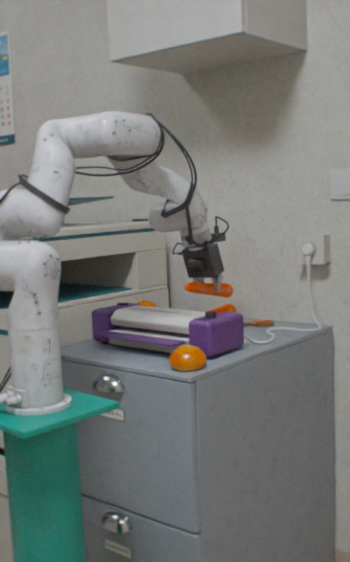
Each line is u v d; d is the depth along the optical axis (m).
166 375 1.426
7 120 2.669
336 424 1.895
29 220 1.266
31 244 1.246
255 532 1.600
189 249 1.743
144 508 1.514
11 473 1.271
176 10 1.704
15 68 2.611
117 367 1.518
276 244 1.956
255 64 1.933
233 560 1.534
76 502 1.300
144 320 1.640
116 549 1.587
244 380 1.536
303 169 1.874
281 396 1.663
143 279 2.075
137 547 1.543
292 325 1.884
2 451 2.083
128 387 1.503
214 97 2.036
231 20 1.604
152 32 1.761
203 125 2.074
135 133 1.364
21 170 2.654
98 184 2.391
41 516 1.259
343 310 1.844
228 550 1.517
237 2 1.588
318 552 1.852
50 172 1.281
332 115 1.801
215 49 1.769
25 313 1.239
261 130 1.945
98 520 1.619
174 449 1.435
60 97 2.466
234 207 2.035
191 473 1.412
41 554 1.268
